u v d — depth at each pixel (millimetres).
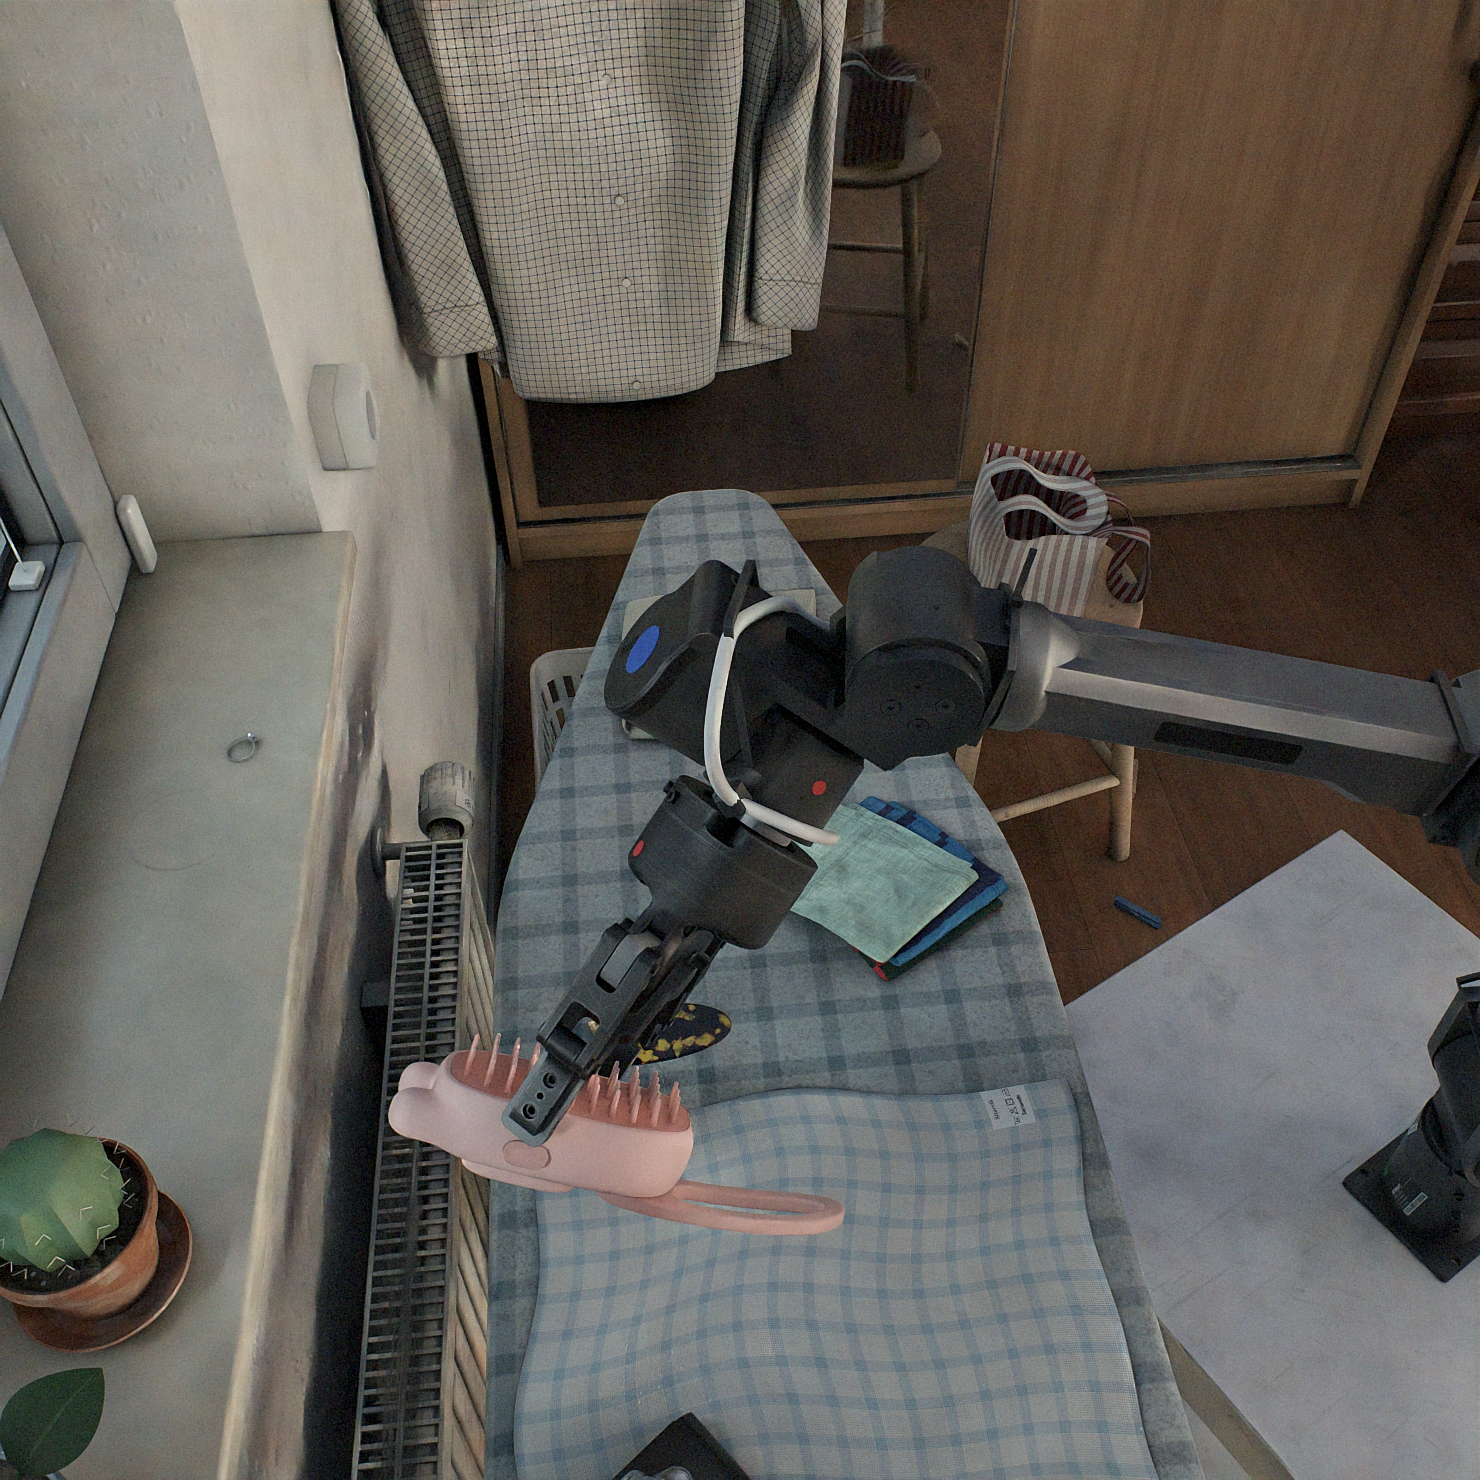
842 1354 797
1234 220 2328
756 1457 760
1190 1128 949
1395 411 2812
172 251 981
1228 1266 885
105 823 946
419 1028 1131
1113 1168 930
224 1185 770
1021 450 1855
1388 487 2786
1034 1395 780
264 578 1117
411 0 1402
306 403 1140
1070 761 2297
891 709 578
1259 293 2430
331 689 1035
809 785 621
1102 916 2086
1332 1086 970
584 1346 800
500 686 2373
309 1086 979
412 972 1131
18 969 867
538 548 2636
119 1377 702
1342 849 1110
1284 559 2639
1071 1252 834
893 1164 874
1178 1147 940
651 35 1449
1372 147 2262
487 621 2339
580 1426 771
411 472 1656
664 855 623
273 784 969
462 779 1306
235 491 1125
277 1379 851
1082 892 2117
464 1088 630
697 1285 824
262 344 1037
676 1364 794
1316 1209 910
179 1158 781
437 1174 1016
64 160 930
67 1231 652
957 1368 791
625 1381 787
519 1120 613
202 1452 677
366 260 1469
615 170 1520
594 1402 780
